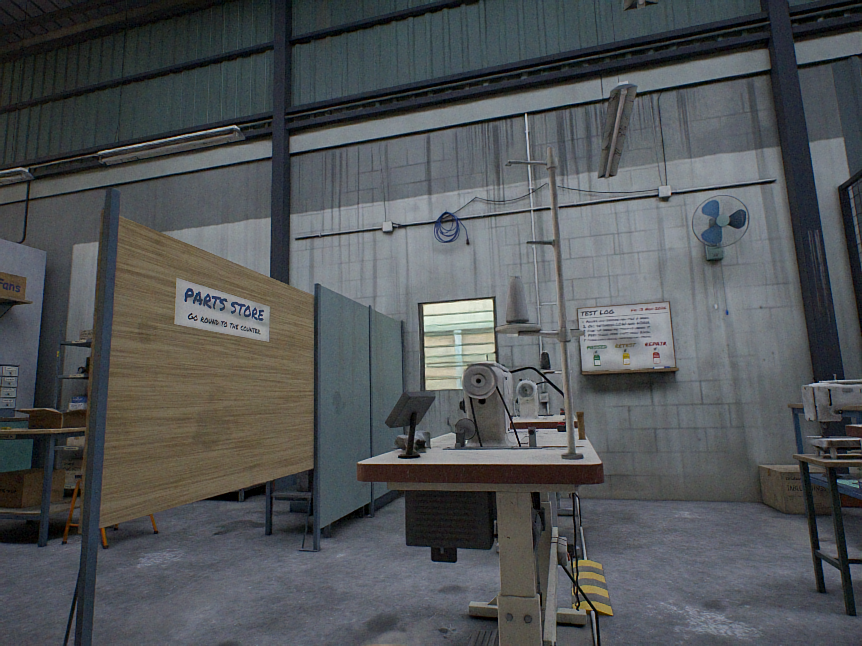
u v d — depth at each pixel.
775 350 4.176
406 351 5.027
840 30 4.345
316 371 3.223
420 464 1.092
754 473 4.097
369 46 5.625
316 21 5.863
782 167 4.350
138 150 3.737
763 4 4.514
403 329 5.067
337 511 3.375
